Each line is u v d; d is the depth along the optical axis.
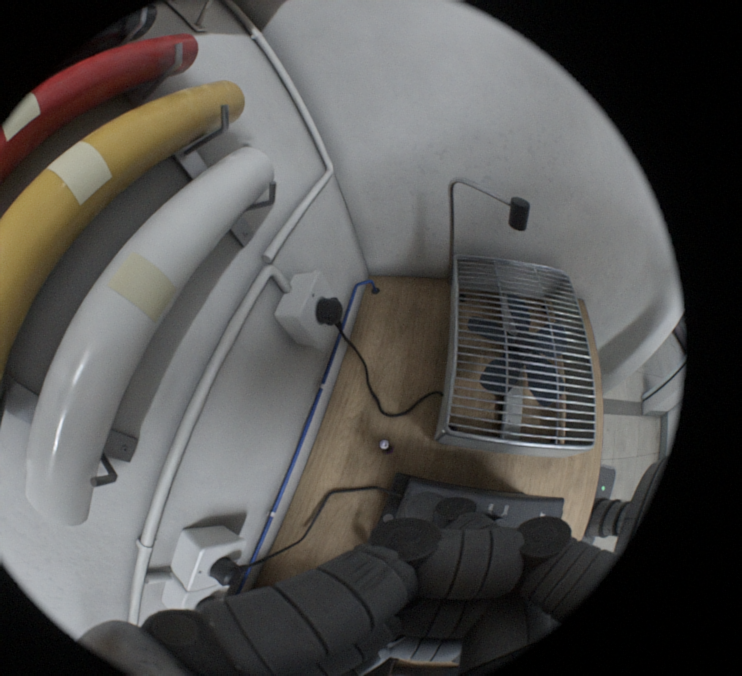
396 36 0.086
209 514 0.222
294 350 0.348
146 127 0.068
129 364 0.102
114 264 0.093
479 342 0.400
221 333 0.227
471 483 0.284
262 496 0.316
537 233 0.275
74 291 0.100
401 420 0.398
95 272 0.112
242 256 0.236
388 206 0.411
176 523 0.179
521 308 0.322
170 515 0.174
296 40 0.128
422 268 0.523
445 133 0.223
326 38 0.119
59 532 0.061
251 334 0.266
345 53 0.144
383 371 0.464
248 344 0.264
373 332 0.521
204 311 0.206
